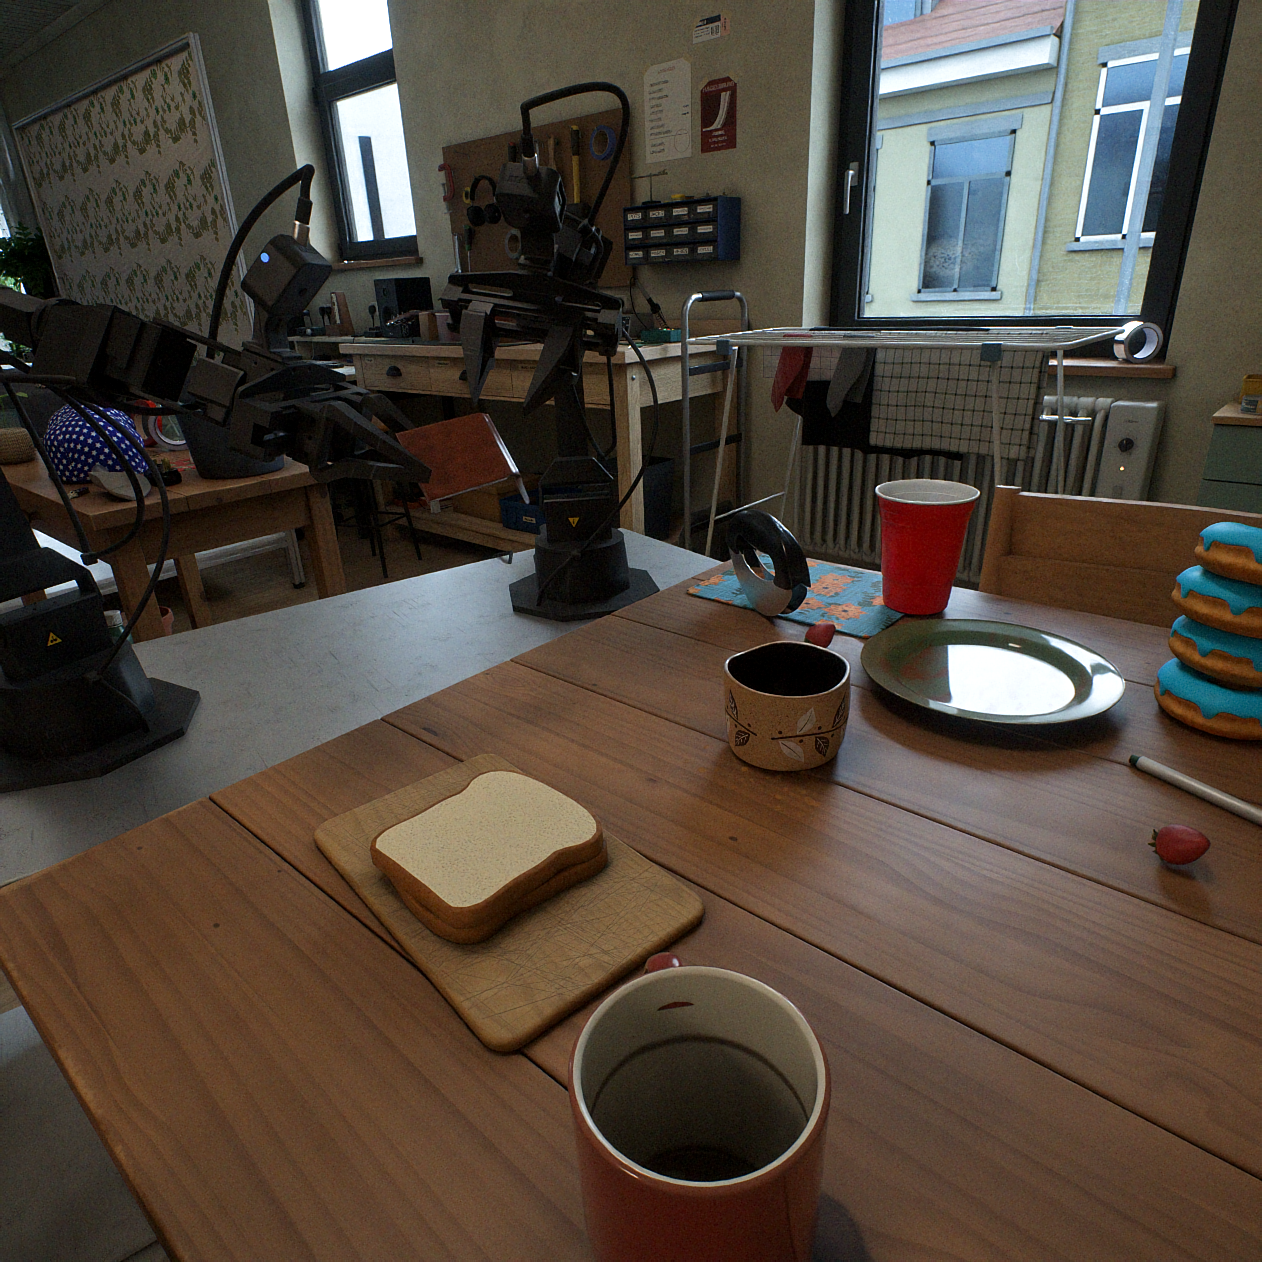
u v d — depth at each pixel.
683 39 2.786
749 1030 0.294
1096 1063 0.360
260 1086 0.367
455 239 3.745
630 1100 0.305
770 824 0.527
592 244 0.748
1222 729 0.588
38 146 3.670
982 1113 0.341
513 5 3.196
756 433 3.096
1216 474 1.905
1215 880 0.462
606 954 0.420
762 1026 0.289
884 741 0.614
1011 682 0.673
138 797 0.732
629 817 0.540
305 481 1.610
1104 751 0.589
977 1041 0.373
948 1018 0.385
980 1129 0.335
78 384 0.576
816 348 2.321
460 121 3.573
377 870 0.489
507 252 3.497
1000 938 0.429
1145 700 0.654
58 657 0.796
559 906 0.454
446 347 3.073
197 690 0.928
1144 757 0.565
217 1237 0.309
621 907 0.451
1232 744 0.590
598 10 2.961
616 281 3.268
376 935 0.455
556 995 0.397
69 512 0.808
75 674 0.783
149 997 0.417
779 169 2.712
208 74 4.739
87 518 1.360
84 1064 0.381
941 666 0.705
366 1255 0.301
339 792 0.581
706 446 2.860
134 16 5.069
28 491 1.556
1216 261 2.055
